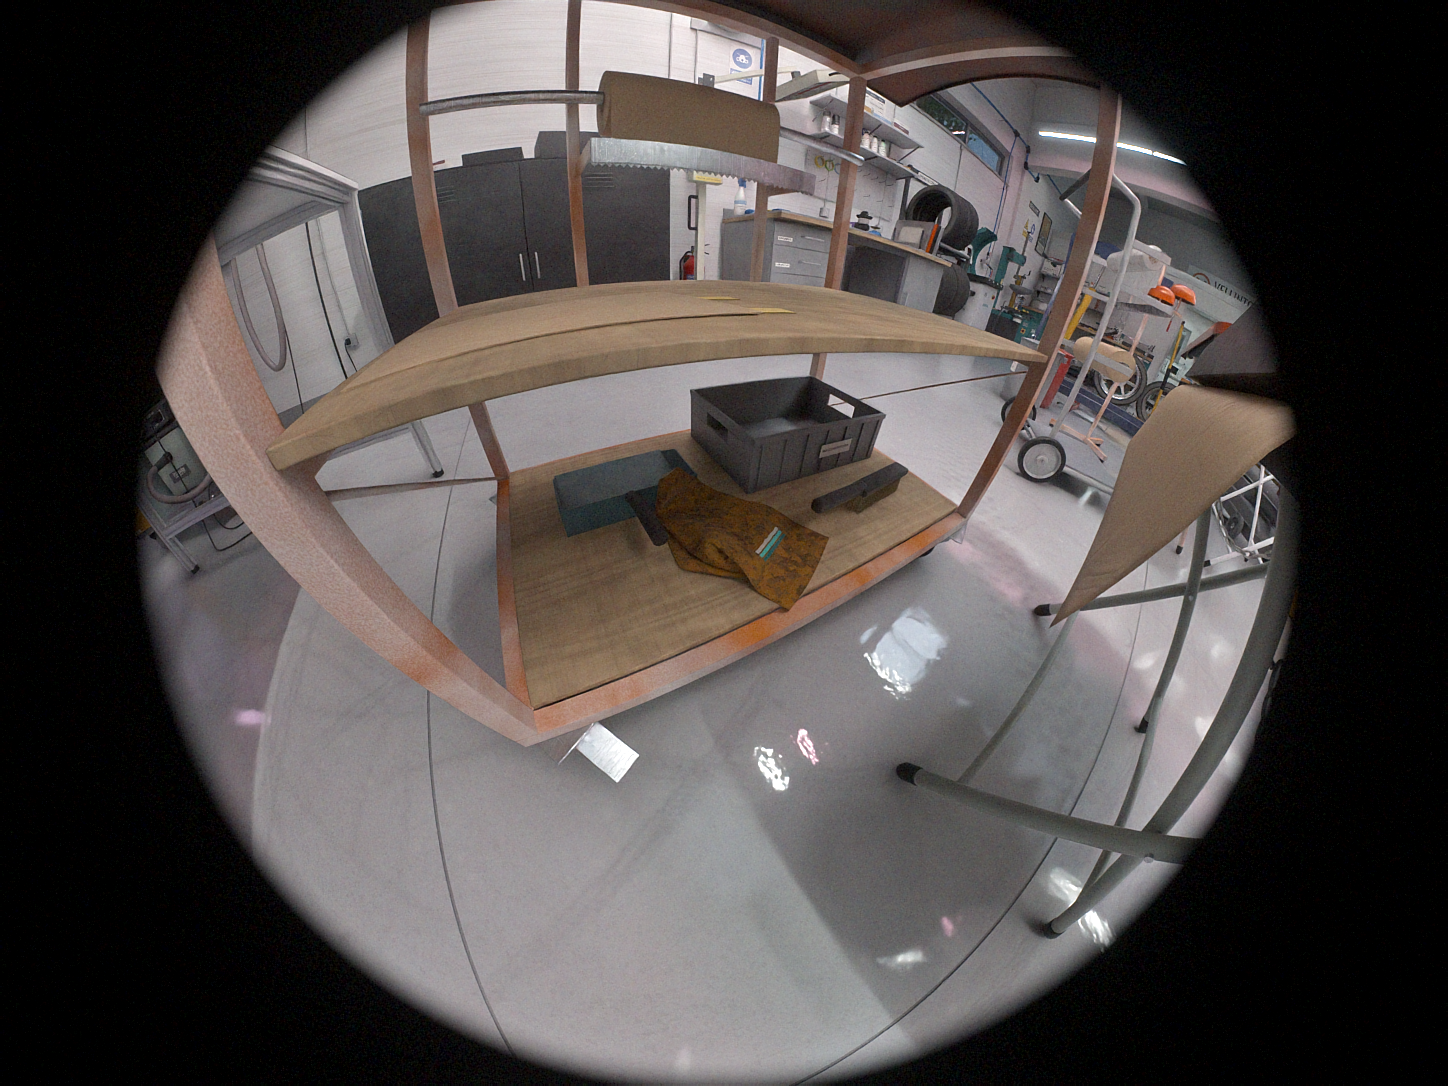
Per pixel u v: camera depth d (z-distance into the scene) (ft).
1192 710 1.106
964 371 8.021
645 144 1.002
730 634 1.391
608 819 1.154
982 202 8.920
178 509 1.480
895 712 1.567
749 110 1.146
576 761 1.337
